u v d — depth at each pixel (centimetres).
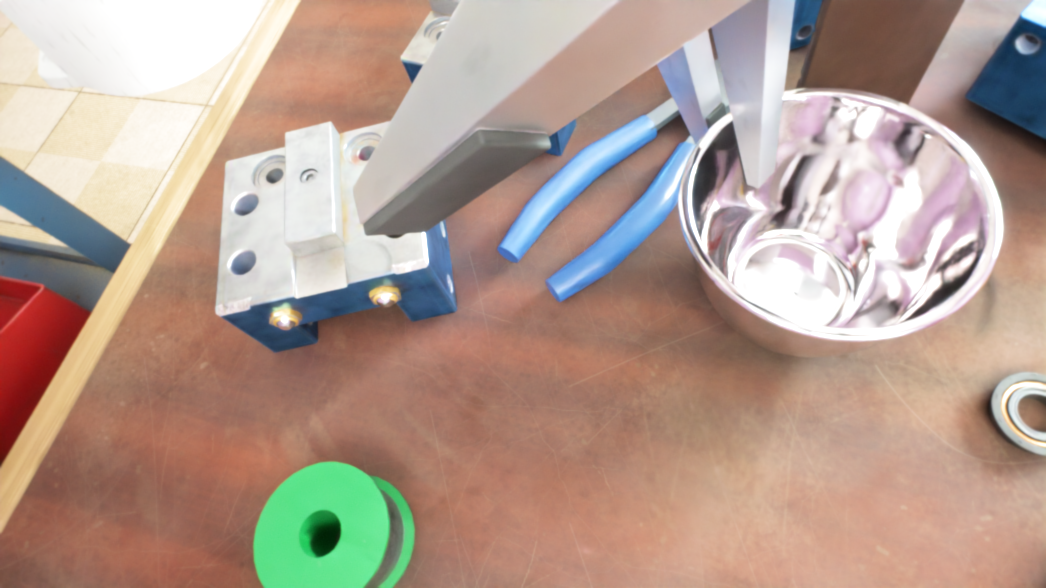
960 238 23.0
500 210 34.3
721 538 25.6
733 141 26.0
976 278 20.6
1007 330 27.6
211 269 35.5
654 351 29.5
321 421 30.4
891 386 27.2
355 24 43.0
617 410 28.5
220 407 31.5
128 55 40.5
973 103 33.0
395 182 8.2
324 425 30.3
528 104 6.5
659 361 29.3
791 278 29.2
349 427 30.1
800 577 24.6
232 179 31.3
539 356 30.3
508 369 30.2
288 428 30.5
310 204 28.5
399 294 28.9
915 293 24.8
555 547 26.4
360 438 29.7
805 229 29.9
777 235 30.2
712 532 25.7
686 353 29.3
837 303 28.4
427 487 28.3
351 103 39.7
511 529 26.9
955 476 25.3
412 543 27.1
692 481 26.7
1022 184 30.5
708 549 25.5
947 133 23.2
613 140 33.4
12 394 55.3
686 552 25.5
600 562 25.9
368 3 43.8
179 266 35.9
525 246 31.7
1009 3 35.5
